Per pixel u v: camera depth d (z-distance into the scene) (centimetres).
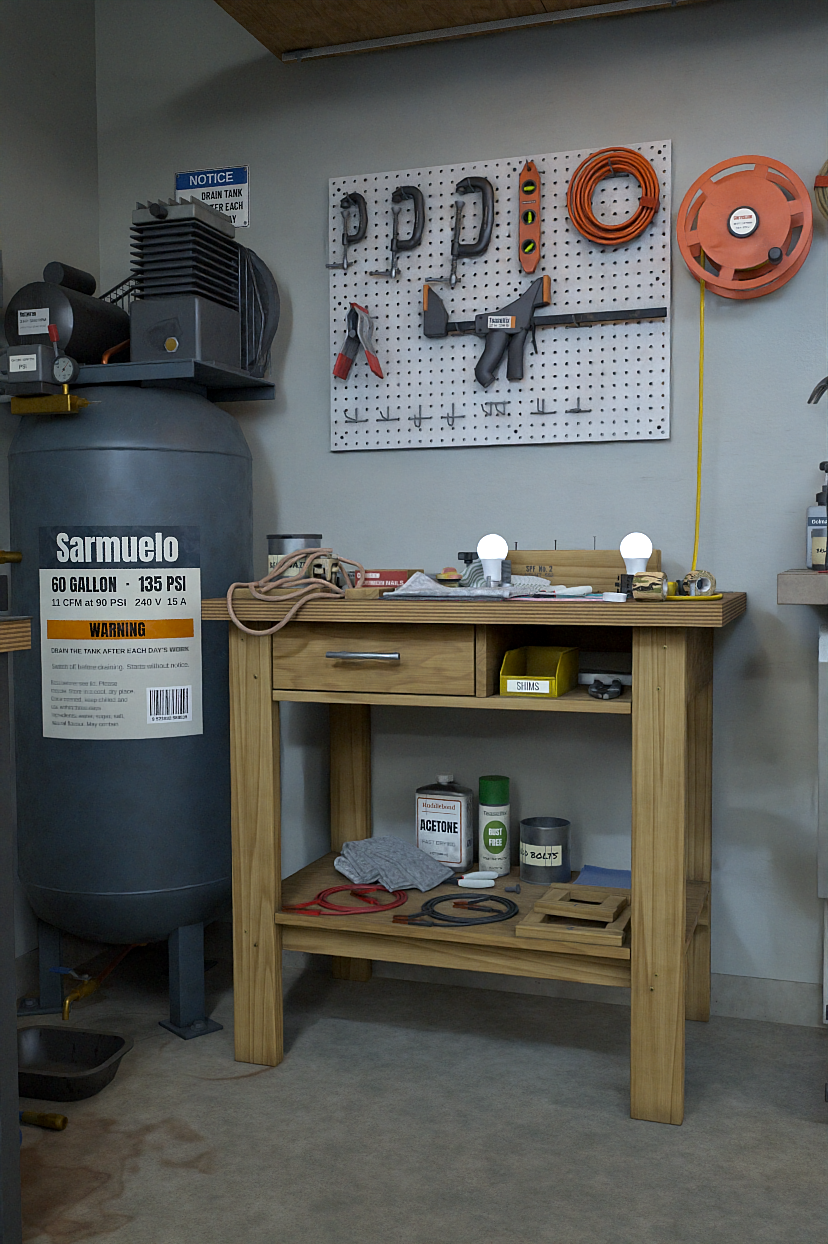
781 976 251.5
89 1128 206.7
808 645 246.3
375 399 271.0
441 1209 180.5
